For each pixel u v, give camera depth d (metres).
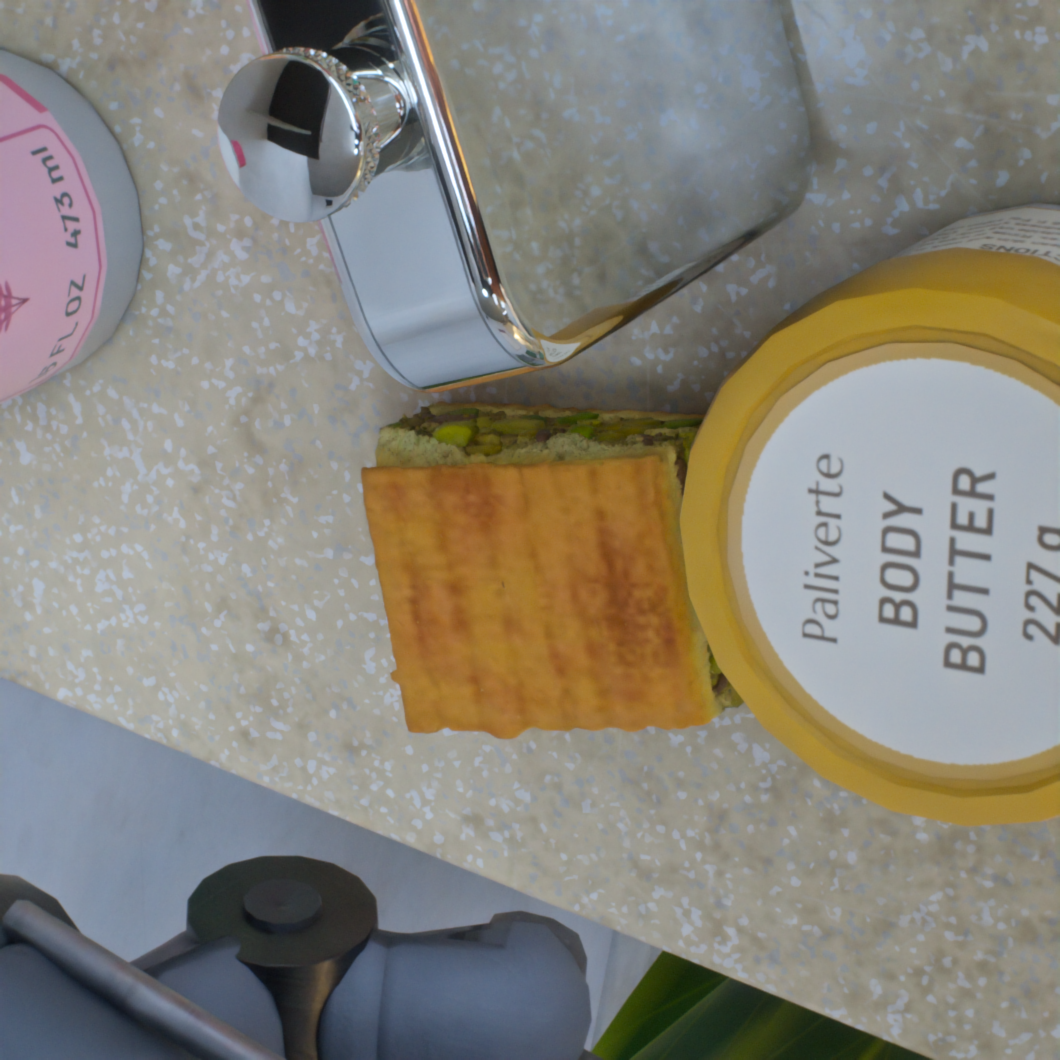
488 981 0.159
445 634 0.435
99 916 0.877
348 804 0.497
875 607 0.365
